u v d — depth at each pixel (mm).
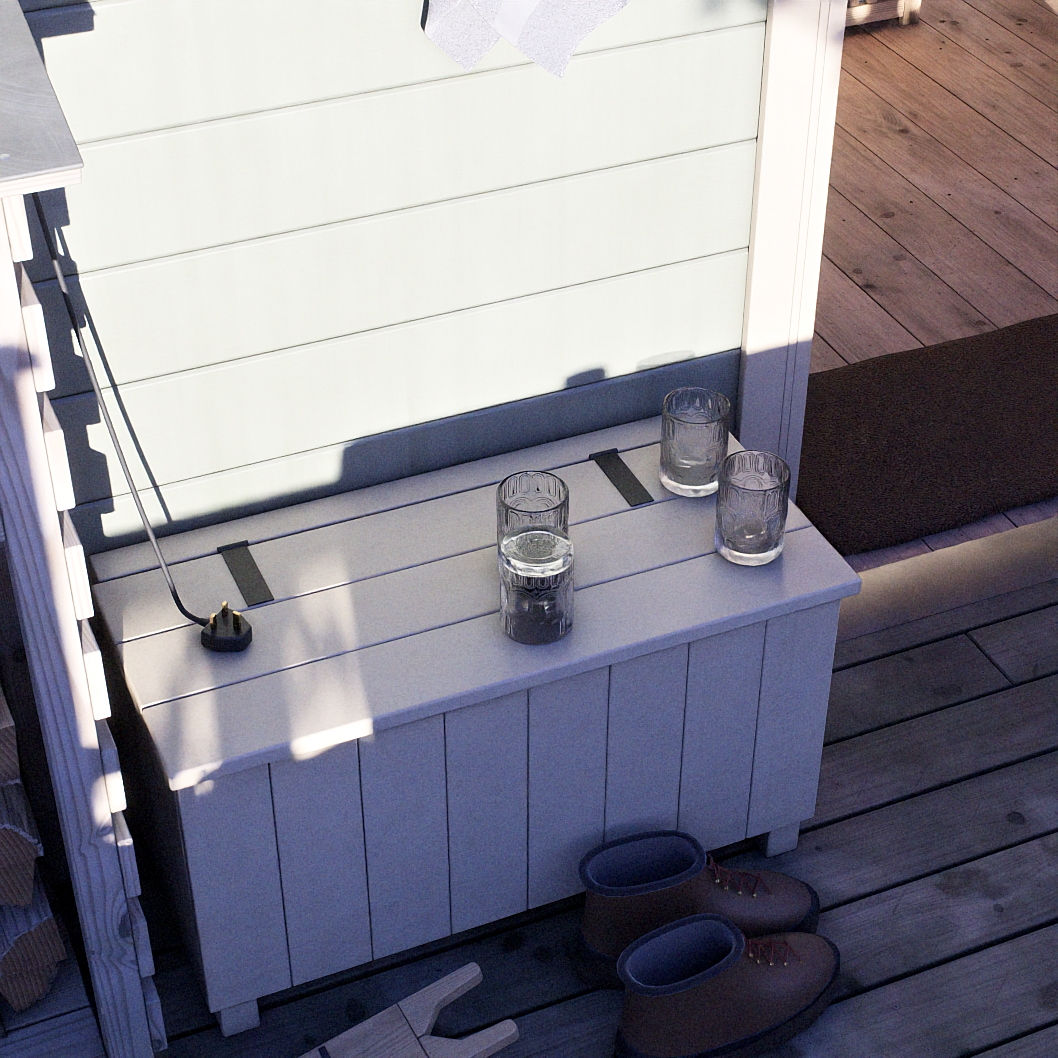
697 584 2200
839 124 4124
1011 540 2994
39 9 1877
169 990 2318
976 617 2861
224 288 2122
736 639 2214
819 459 3161
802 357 2493
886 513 3043
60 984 2210
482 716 2120
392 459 2344
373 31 2023
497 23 1965
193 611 2161
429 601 2176
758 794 2387
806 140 2302
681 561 2237
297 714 2031
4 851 2003
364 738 2068
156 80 1959
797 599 2184
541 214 2232
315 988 2323
